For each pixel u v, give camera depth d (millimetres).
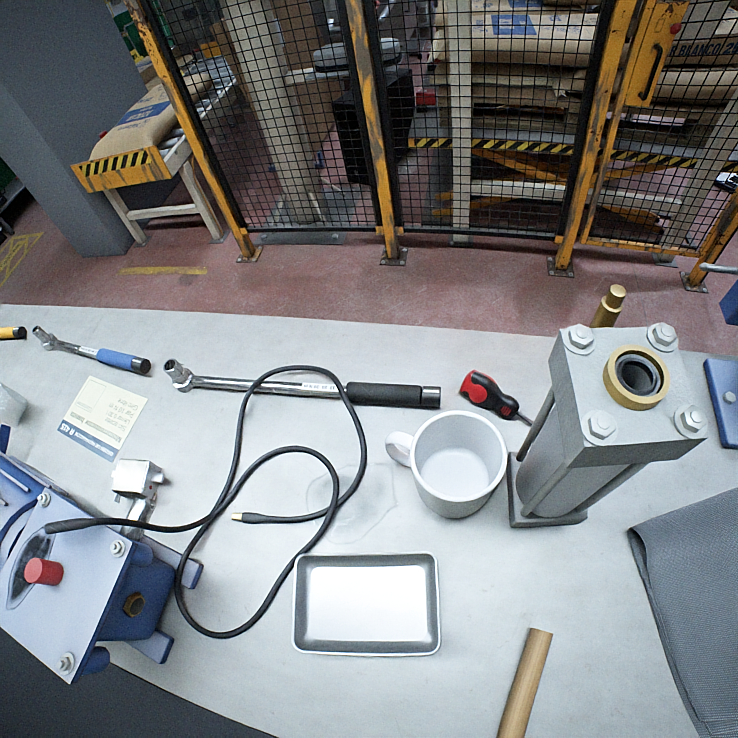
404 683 318
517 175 1809
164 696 330
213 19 2688
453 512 368
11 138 1637
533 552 367
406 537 399
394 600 362
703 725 257
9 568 299
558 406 238
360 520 416
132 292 2114
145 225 2476
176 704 324
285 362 545
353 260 1932
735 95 1042
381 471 442
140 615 338
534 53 1238
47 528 279
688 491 361
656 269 1621
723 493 343
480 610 346
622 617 313
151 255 2274
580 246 1764
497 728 283
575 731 271
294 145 1760
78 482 491
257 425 499
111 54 1879
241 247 2019
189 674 343
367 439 466
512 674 306
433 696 307
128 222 2209
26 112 1508
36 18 1468
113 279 2224
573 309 1579
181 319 626
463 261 1818
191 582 390
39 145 1657
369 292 1802
